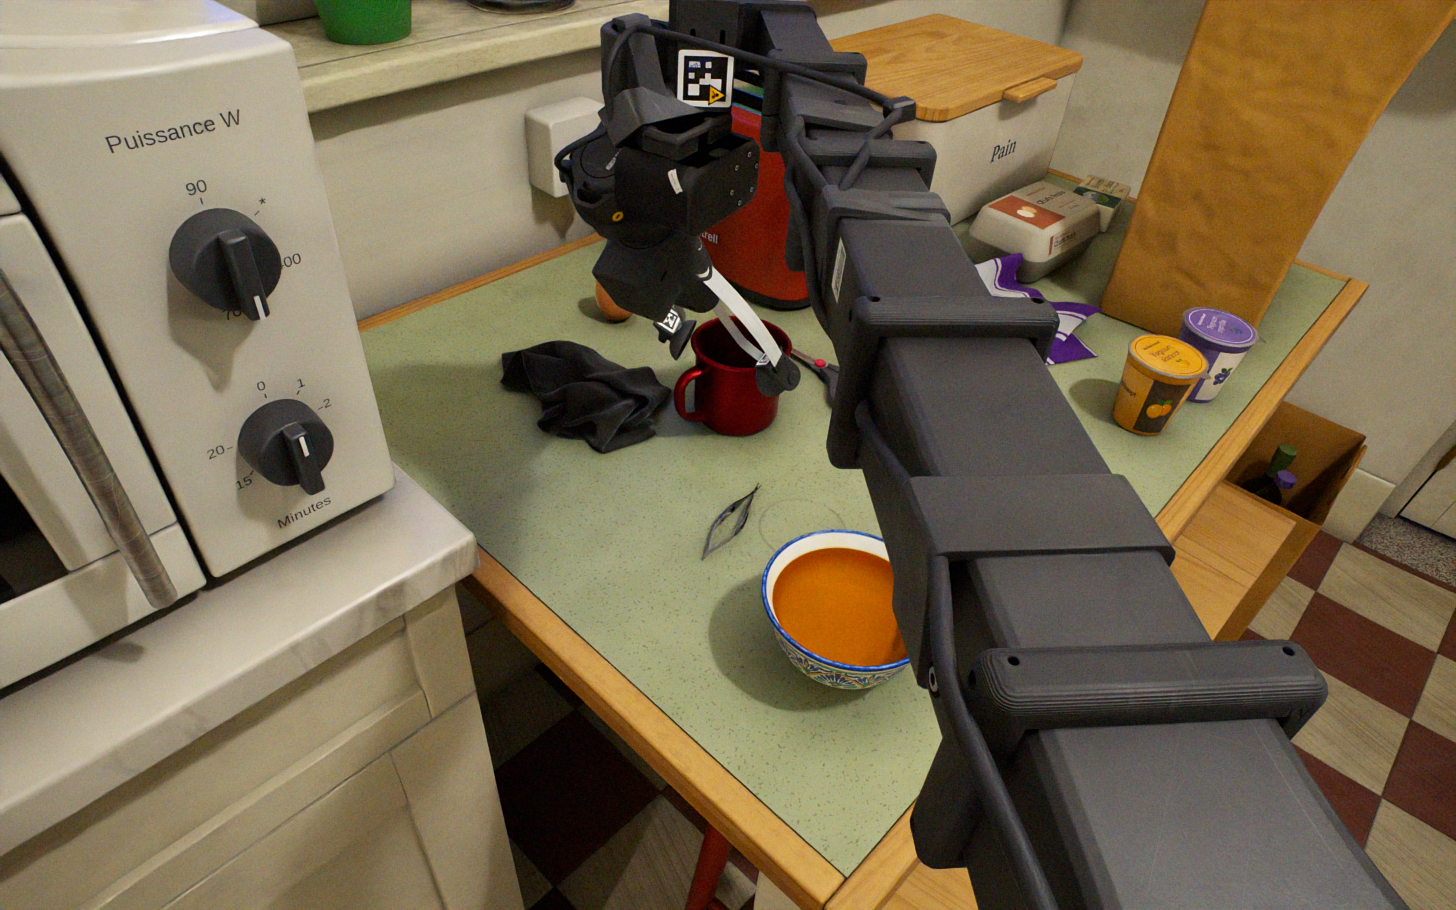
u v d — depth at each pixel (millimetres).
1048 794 133
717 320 797
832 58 407
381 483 501
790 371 724
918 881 785
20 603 382
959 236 1132
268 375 417
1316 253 1648
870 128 351
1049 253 1013
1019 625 157
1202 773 134
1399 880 1289
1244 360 944
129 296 352
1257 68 786
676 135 466
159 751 414
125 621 423
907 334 228
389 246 911
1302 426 1578
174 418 392
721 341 812
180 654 433
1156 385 786
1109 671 140
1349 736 1463
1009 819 127
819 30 471
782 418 820
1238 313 905
